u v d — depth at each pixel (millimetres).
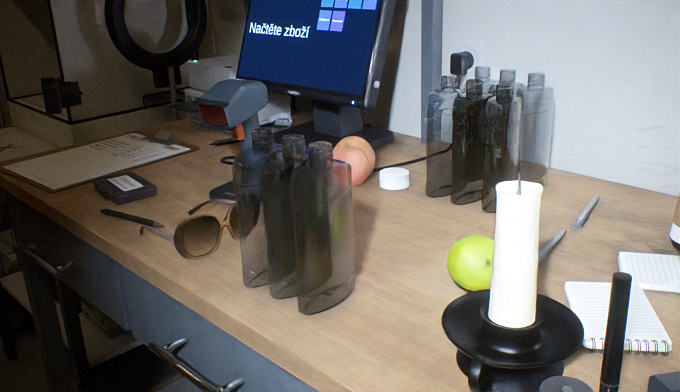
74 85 1564
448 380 639
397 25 1377
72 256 1134
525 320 627
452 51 1295
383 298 788
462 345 635
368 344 700
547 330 661
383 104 1465
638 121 1072
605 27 1069
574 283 791
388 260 879
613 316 561
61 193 1162
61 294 1590
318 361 675
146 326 982
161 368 2119
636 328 691
